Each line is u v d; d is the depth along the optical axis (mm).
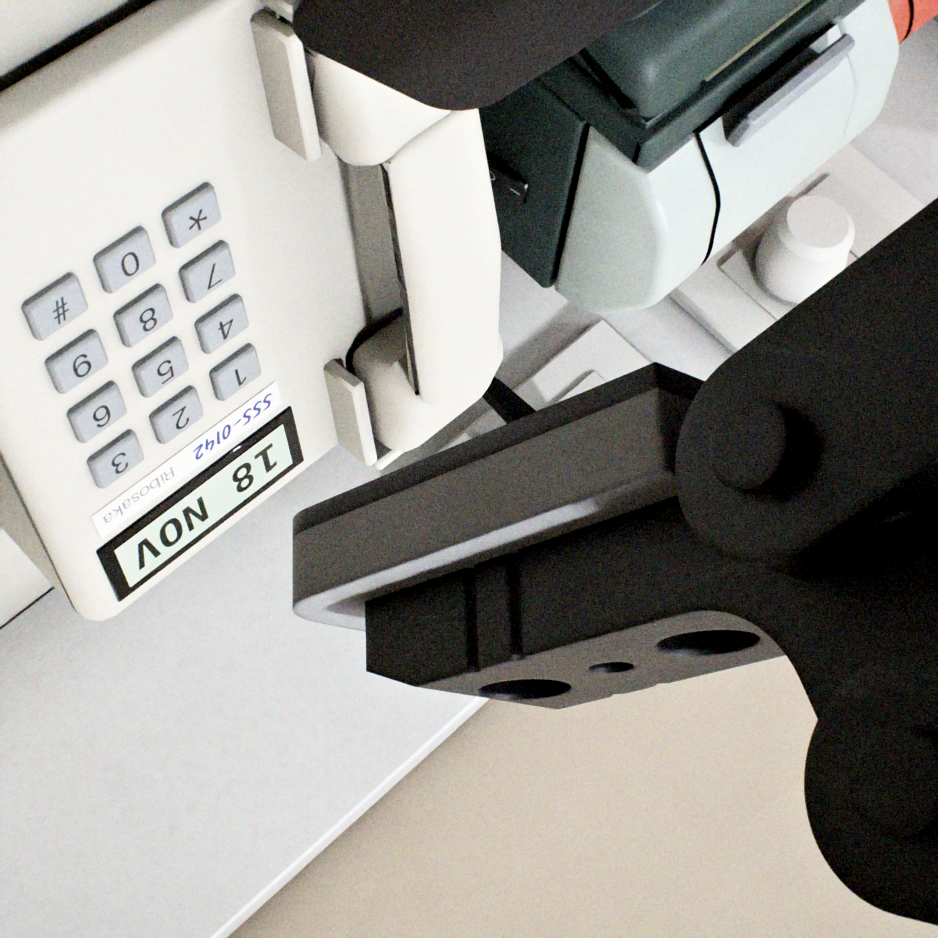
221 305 446
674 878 589
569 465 94
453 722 589
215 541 610
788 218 643
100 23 384
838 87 519
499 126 525
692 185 493
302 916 572
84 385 426
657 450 89
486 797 596
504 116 518
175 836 561
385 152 409
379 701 588
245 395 479
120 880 553
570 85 477
